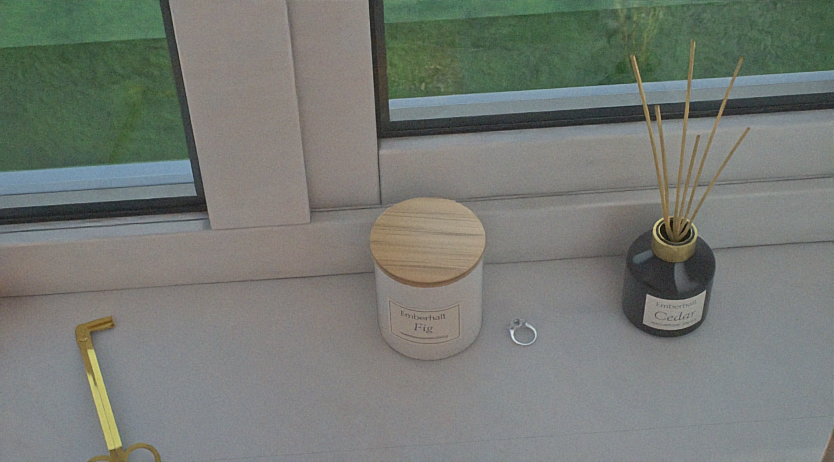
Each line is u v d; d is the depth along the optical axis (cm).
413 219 116.1
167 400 117.5
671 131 118.9
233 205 118.7
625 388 117.1
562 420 115.2
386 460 113.2
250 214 119.6
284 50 107.5
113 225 121.7
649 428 114.5
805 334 120.2
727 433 114.0
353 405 116.7
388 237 114.9
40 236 120.8
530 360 119.2
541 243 124.4
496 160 119.7
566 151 119.5
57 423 116.3
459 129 119.1
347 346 120.6
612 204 121.7
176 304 124.0
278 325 122.2
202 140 113.3
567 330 121.1
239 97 110.4
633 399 116.4
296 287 124.9
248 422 115.8
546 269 125.6
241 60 107.9
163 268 123.5
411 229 115.4
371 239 114.8
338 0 106.9
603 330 121.0
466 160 119.5
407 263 113.0
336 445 114.2
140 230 121.0
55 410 117.1
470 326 118.2
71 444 114.9
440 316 115.1
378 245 114.3
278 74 109.1
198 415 116.4
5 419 116.6
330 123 115.5
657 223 116.5
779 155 121.4
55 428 115.9
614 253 126.0
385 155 118.4
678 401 116.1
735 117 119.7
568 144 118.9
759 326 120.9
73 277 123.6
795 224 124.8
